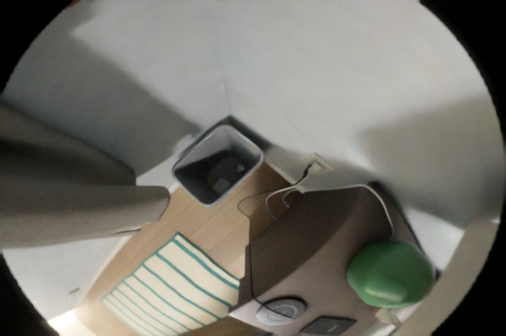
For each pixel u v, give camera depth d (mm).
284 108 356
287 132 449
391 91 128
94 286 731
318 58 171
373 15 54
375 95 154
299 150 489
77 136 196
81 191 143
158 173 593
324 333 203
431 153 129
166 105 351
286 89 289
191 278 784
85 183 218
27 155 82
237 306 241
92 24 58
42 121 102
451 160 97
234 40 236
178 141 534
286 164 690
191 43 233
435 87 66
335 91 206
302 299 235
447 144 94
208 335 696
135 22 111
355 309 221
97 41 93
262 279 316
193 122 510
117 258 794
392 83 117
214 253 815
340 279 240
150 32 150
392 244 185
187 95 378
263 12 137
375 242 232
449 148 93
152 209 299
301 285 241
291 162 627
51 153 132
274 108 387
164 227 835
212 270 792
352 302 227
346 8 67
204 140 587
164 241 822
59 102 116
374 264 175
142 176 512
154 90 282
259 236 684
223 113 611
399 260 143
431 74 59
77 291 480
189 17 165
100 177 270
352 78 161
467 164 68
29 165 87
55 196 97
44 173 120
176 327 699
